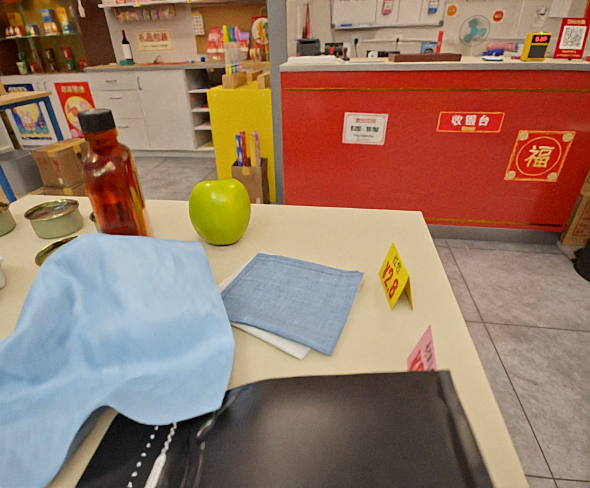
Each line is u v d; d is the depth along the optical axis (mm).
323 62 1614
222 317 330
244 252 494
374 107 1668
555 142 1614
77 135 3677
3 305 407
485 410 277
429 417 190
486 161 1713
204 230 479
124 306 313
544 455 946
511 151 1669
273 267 444
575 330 1342
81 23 3120
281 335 338
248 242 518
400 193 1877
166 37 3444
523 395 1109
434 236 1976
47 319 302
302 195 1980
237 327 360
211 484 194
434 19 3001
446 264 1756
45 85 3437
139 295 317
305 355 329
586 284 1585
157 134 3387
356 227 549
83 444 262
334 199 1960
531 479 896
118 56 3621
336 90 1653
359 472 173
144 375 312
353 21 3109
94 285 323
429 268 448
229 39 2115
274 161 2301
